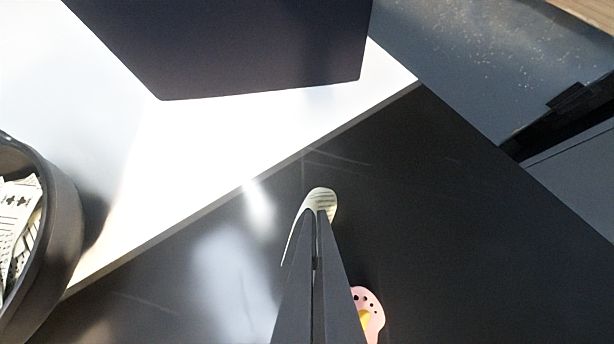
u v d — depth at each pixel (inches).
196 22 9.07
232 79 11.85
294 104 12.56
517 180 9.95
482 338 7.86
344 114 12.04
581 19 12.87
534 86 17.25
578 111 34.37
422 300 8.44
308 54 10.80
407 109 11.87
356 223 9.74
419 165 10.58
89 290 9.47
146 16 8.78
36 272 7.09
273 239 9.74
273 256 9.46
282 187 10.66
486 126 22.24
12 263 8.79
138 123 12.86
